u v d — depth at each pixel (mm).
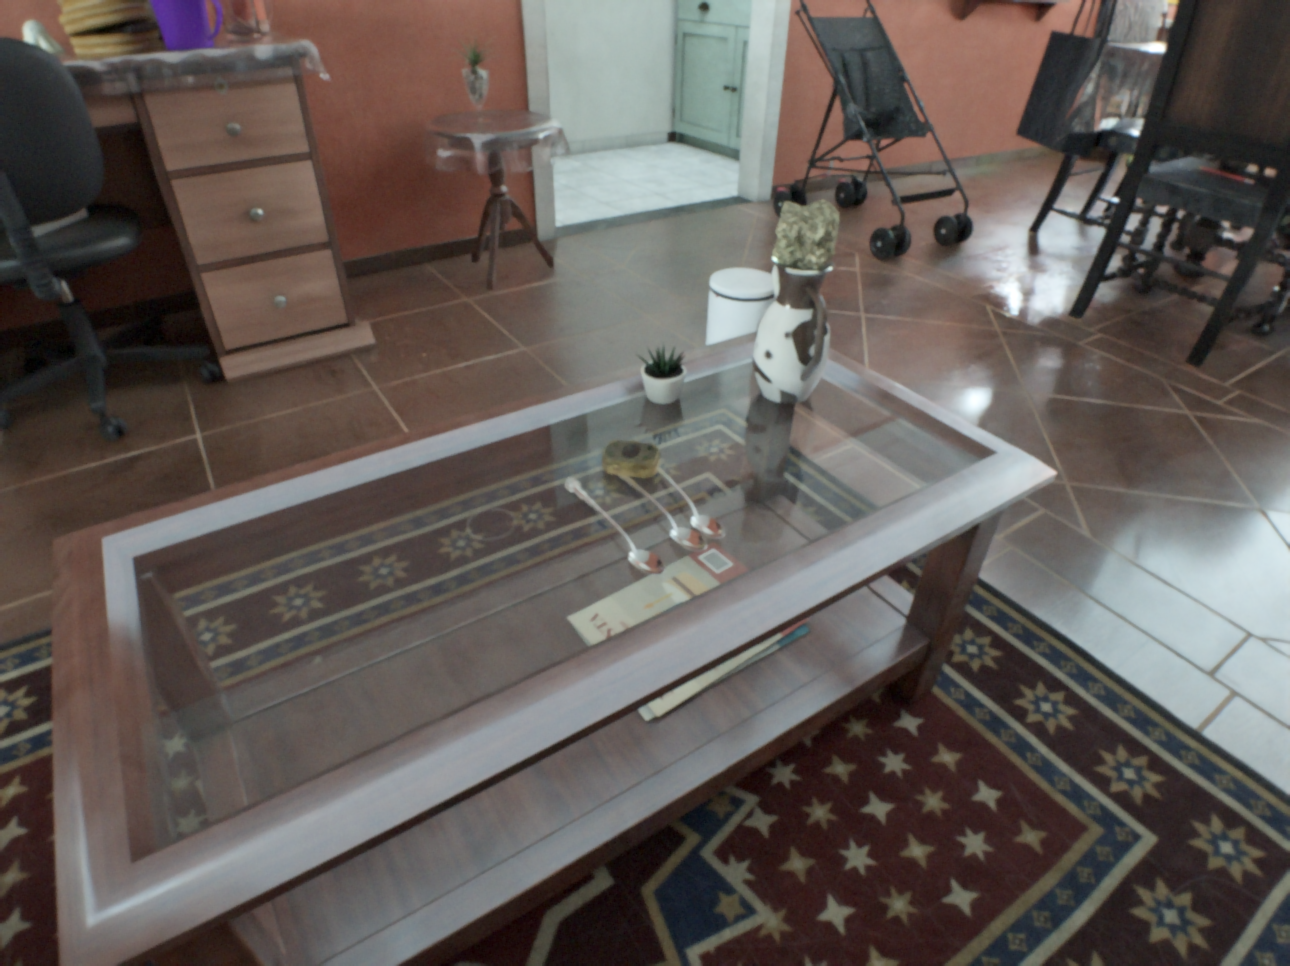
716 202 3347
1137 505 1534
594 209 3225
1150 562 1386
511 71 2474
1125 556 1400
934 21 3395
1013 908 864
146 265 2165
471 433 904
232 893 461
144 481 1551
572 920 852
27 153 1344
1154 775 1009
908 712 1099
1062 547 1420
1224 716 1096
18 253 1412
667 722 917
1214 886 879
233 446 1665
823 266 880
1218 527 1477
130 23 1532
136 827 486
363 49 2194
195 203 1681
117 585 681
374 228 2493
